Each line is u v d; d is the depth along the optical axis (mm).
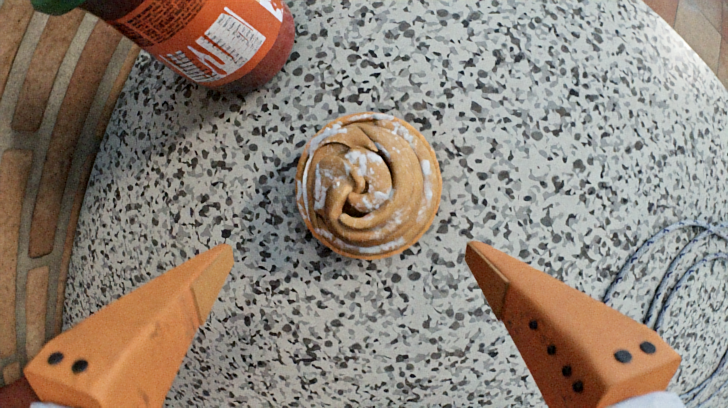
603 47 179
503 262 108
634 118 180
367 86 204
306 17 205
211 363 237
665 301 185
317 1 203
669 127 176
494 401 209
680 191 178
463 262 205
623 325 63
